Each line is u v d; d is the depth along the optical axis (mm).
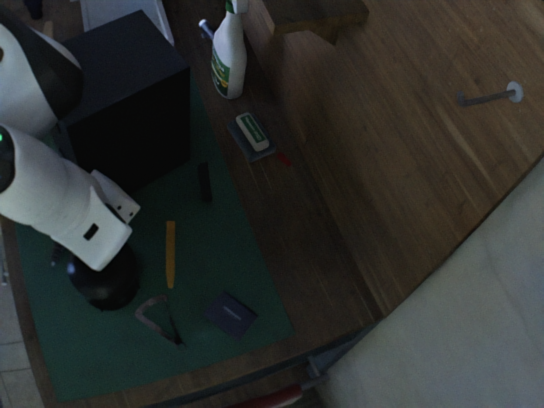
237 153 1018
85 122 676
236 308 800
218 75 1066
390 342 909
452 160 613
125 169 828
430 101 630
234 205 937
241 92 1102
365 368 1048
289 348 791
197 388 707
